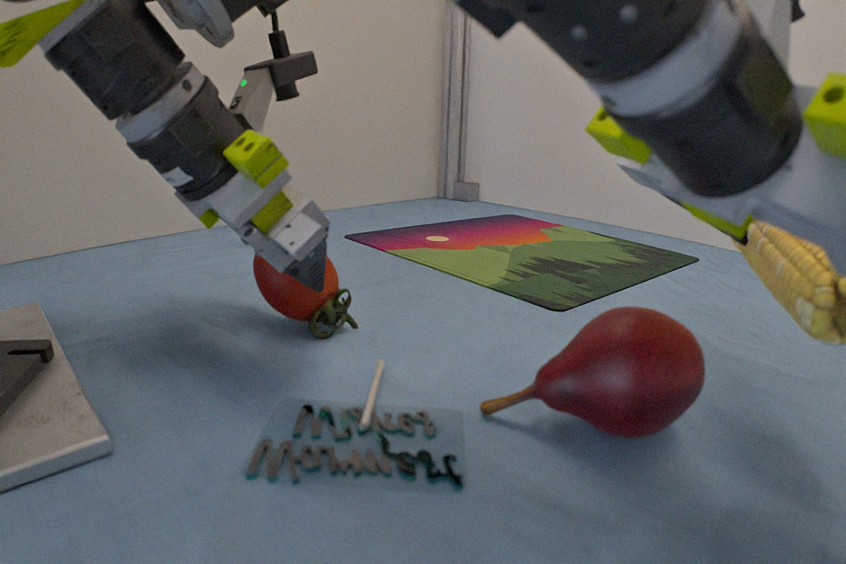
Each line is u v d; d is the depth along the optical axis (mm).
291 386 296
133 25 215
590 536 187
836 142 129
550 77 866
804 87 155
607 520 195
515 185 974
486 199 1029
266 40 699
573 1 122
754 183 158
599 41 131
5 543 156
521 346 362
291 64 302
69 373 268
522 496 211
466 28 944
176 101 244
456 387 303
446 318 410
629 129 162
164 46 233
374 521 194
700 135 148
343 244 638
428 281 502
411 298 453
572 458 237
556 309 431
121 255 566
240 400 277
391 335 374
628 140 208
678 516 195
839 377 313
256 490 207
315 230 251
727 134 145
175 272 505
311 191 836
